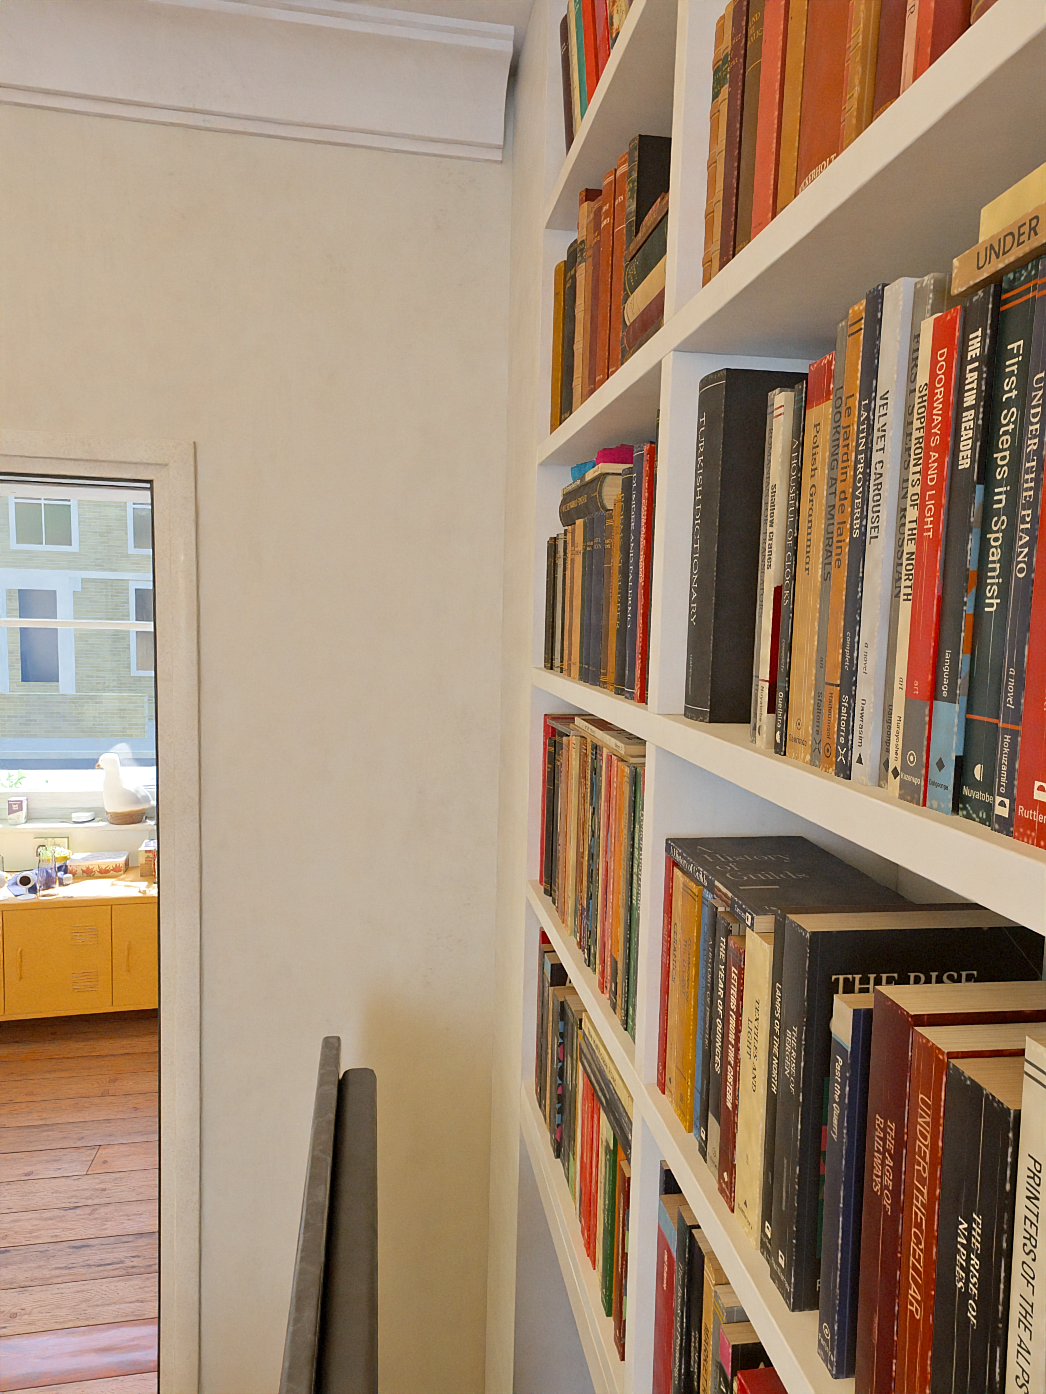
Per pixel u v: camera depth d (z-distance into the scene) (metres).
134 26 1.407
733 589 0.702
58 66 1.431
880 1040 0.450
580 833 1.101
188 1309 1.682
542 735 1.364
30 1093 3.536
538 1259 1.451
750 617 0.706
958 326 0.395
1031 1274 0.357
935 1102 0.408
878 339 0.456
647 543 0.842
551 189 1.285
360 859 1.663
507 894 1.570
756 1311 0.561
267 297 1.540
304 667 1.611
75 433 1.515
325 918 1.664
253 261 1.531
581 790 1.097
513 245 1.561
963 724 0.396
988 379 0.381
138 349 1.517
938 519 0.405
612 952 0.941
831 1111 0.500
